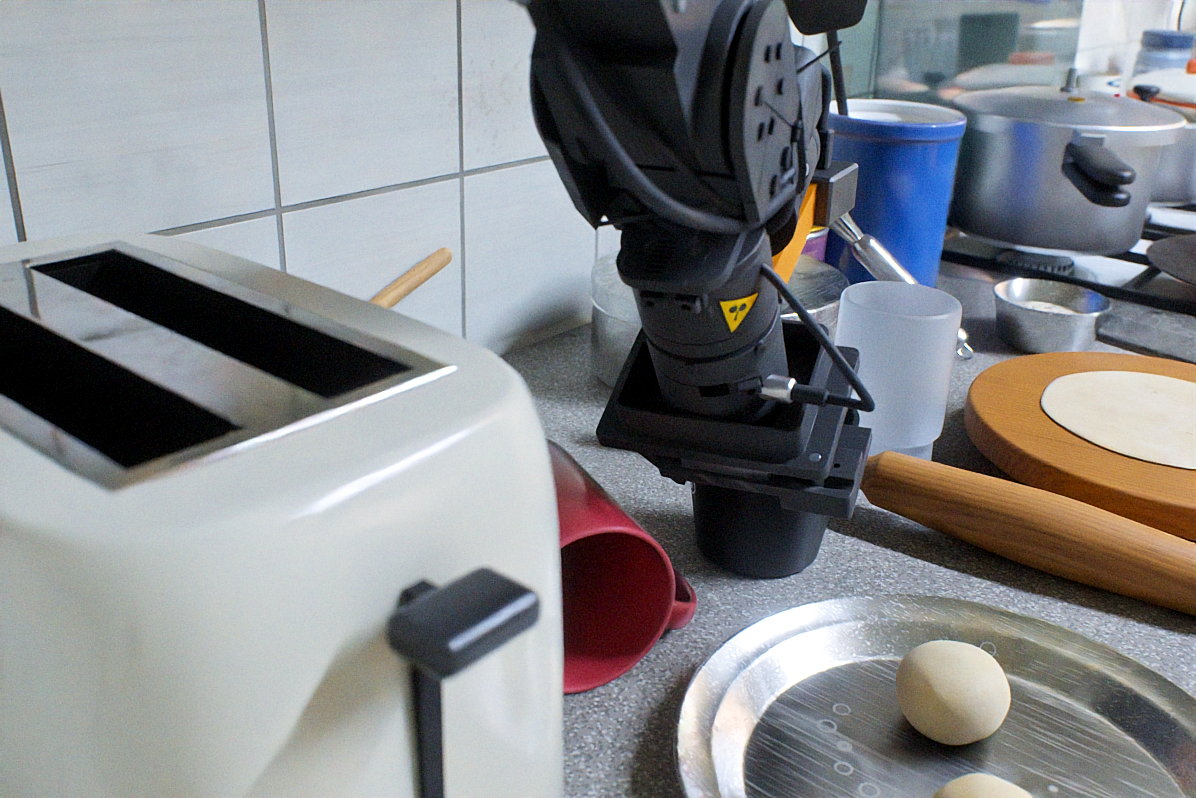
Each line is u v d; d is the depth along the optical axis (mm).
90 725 240
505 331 861
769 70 367
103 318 347
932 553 608
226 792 250
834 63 927
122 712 238
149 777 244
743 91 346
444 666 249
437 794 298
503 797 327
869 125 921
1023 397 709
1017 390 719
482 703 307
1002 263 1089
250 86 634
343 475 263
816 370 481
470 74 759
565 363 842
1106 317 929
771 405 482
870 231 955
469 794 313
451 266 797
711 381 459
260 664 246
